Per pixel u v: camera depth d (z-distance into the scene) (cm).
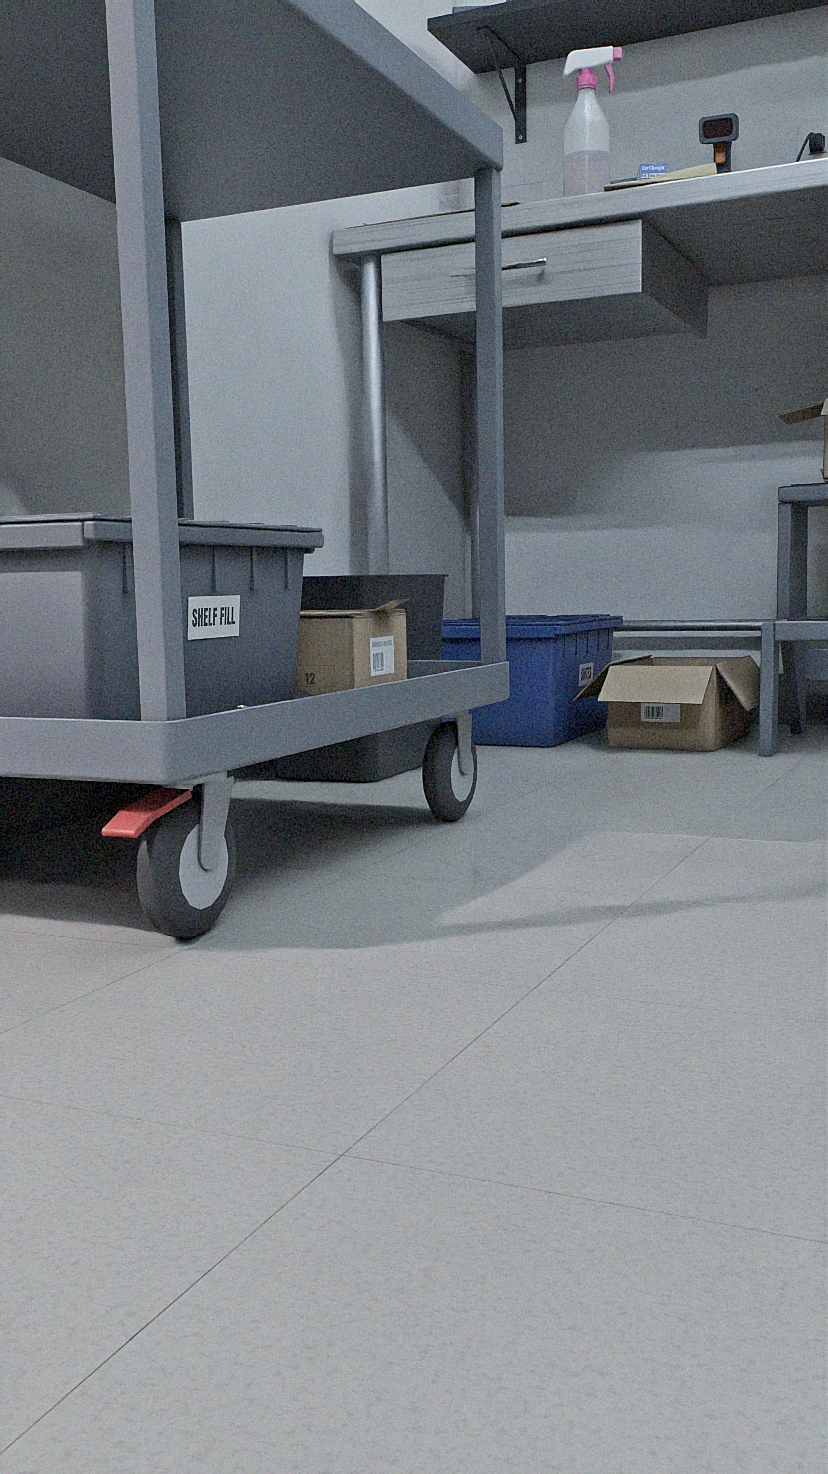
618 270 212.8
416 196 263.6
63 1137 73.2
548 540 283.8
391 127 146.4
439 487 278.3
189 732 104.6
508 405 284.0
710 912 118.9
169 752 102.9
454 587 287.3
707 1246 59.9
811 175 197.6
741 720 244.7
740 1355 51.6
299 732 120.7
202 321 196.8
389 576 197.0
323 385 231.1
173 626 103.1
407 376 262.3
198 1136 72.8
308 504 227.4
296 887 132.0
